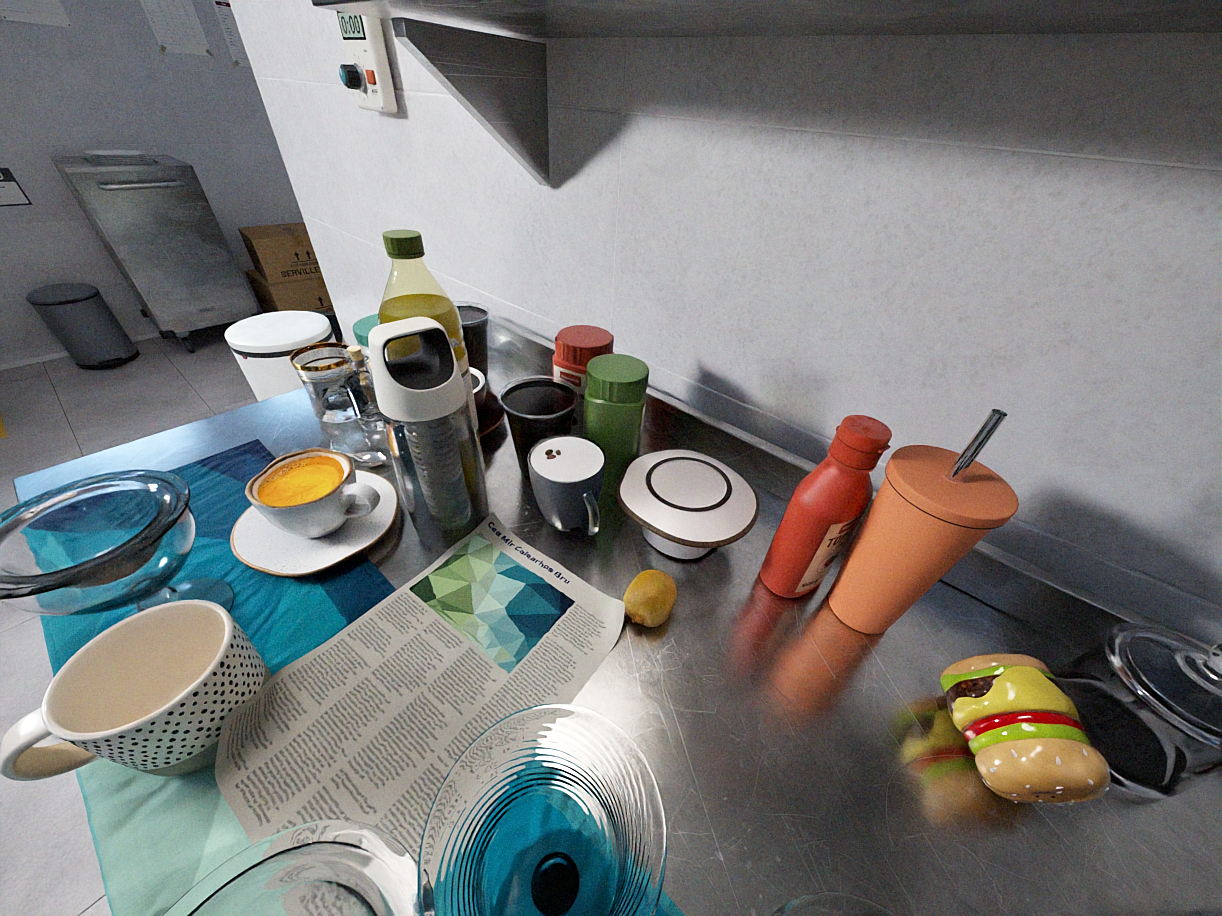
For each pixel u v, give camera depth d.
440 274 1.002
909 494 0.339
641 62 0.519
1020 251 0.387
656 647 0.417
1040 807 0.338
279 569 0.437
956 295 0.429
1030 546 0.484
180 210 2.190
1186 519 0.395
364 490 0.450
